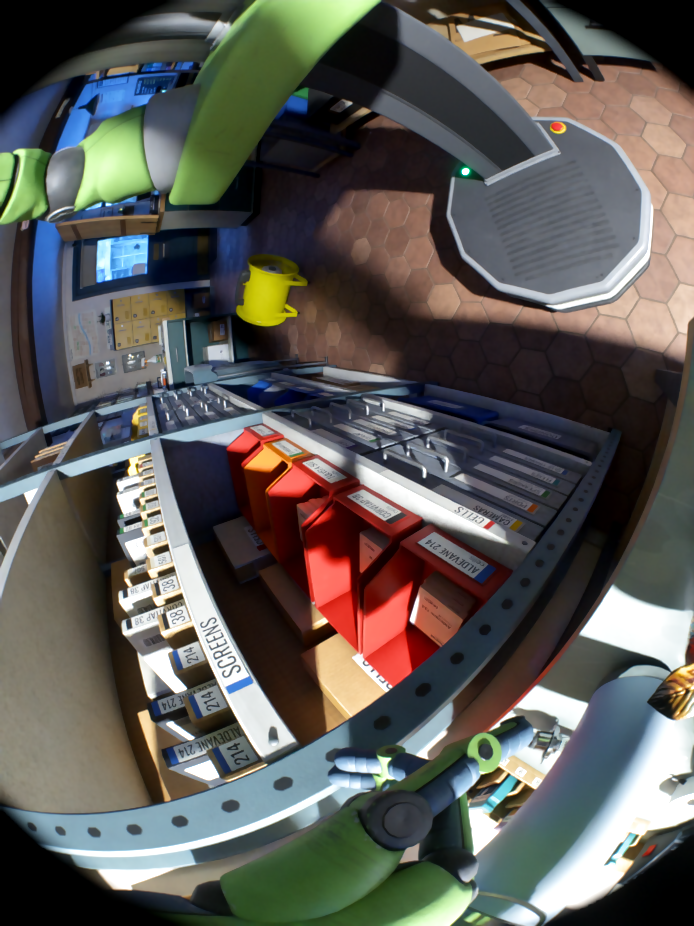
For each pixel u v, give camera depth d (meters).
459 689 0.177
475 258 0.722
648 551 0.123
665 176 0.263
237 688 0.168
